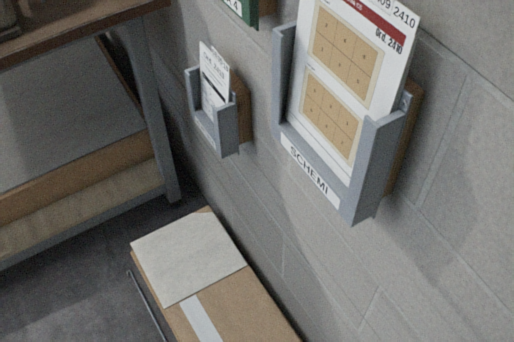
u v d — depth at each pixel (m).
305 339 1.191
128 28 0.970
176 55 1.128
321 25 0.456
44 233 1.264
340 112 0.485
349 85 0.454
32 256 1.386
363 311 0.784
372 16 0.389
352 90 0.453
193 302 1.208
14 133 1.351
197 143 1.308
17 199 1.242
